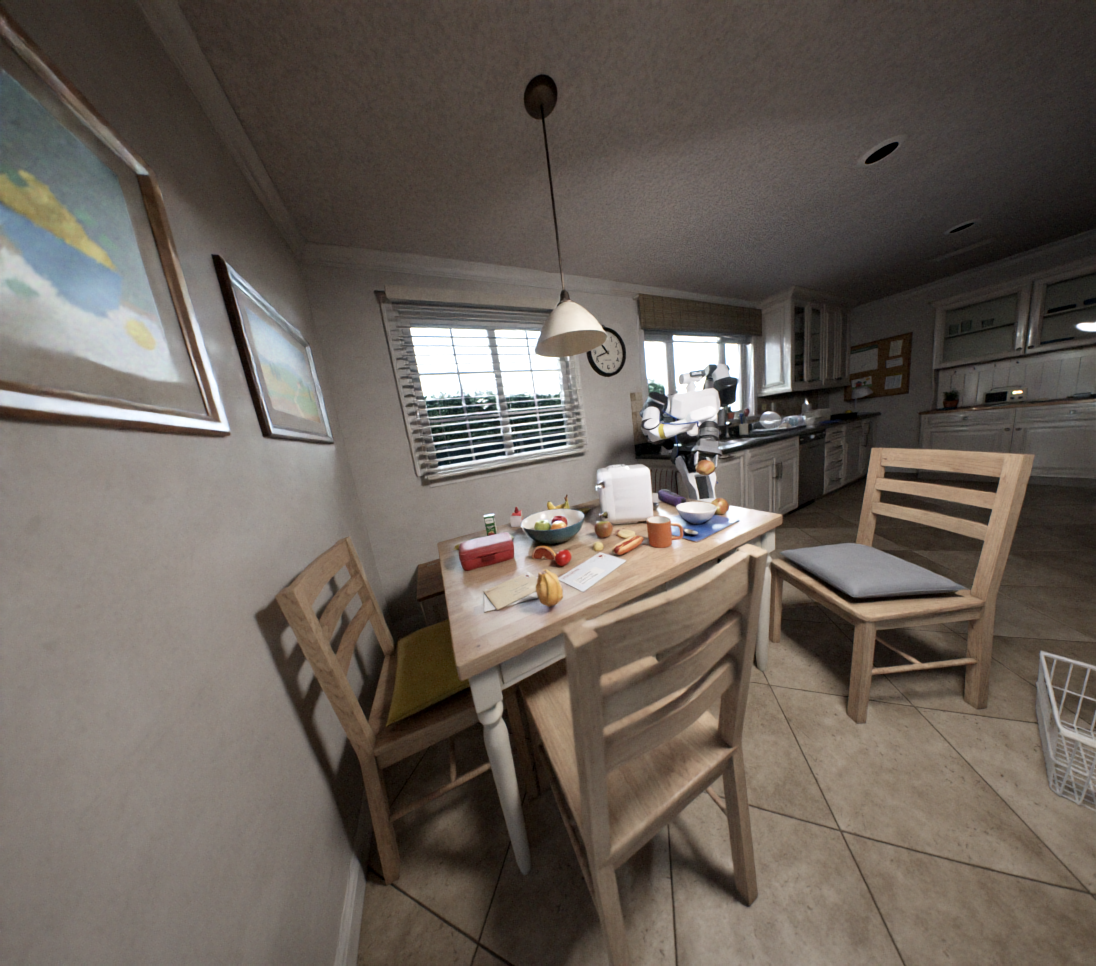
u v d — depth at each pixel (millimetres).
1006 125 1210
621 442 2447
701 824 757
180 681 397
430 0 672
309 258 1406
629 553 919
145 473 413
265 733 535
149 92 556
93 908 252
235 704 483
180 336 525
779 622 1296
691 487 1573
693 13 759
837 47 871
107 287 398
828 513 2693
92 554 326
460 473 1749
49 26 369
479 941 616
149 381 441
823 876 635
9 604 250
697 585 398
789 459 2561
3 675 236
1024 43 894
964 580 1519
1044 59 947
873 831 690
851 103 1056
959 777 758
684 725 457
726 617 496
